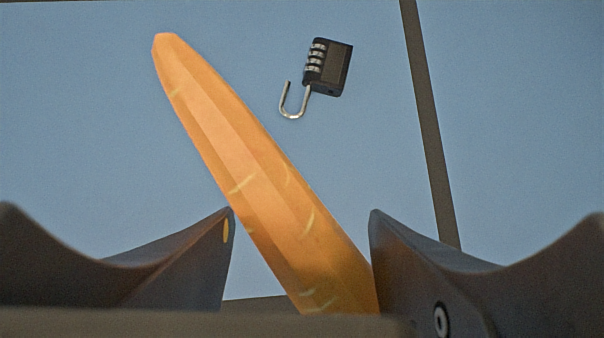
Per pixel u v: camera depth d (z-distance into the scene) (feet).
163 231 1.490
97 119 1.581
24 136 1.536
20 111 1.560
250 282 1.470
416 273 0.323
